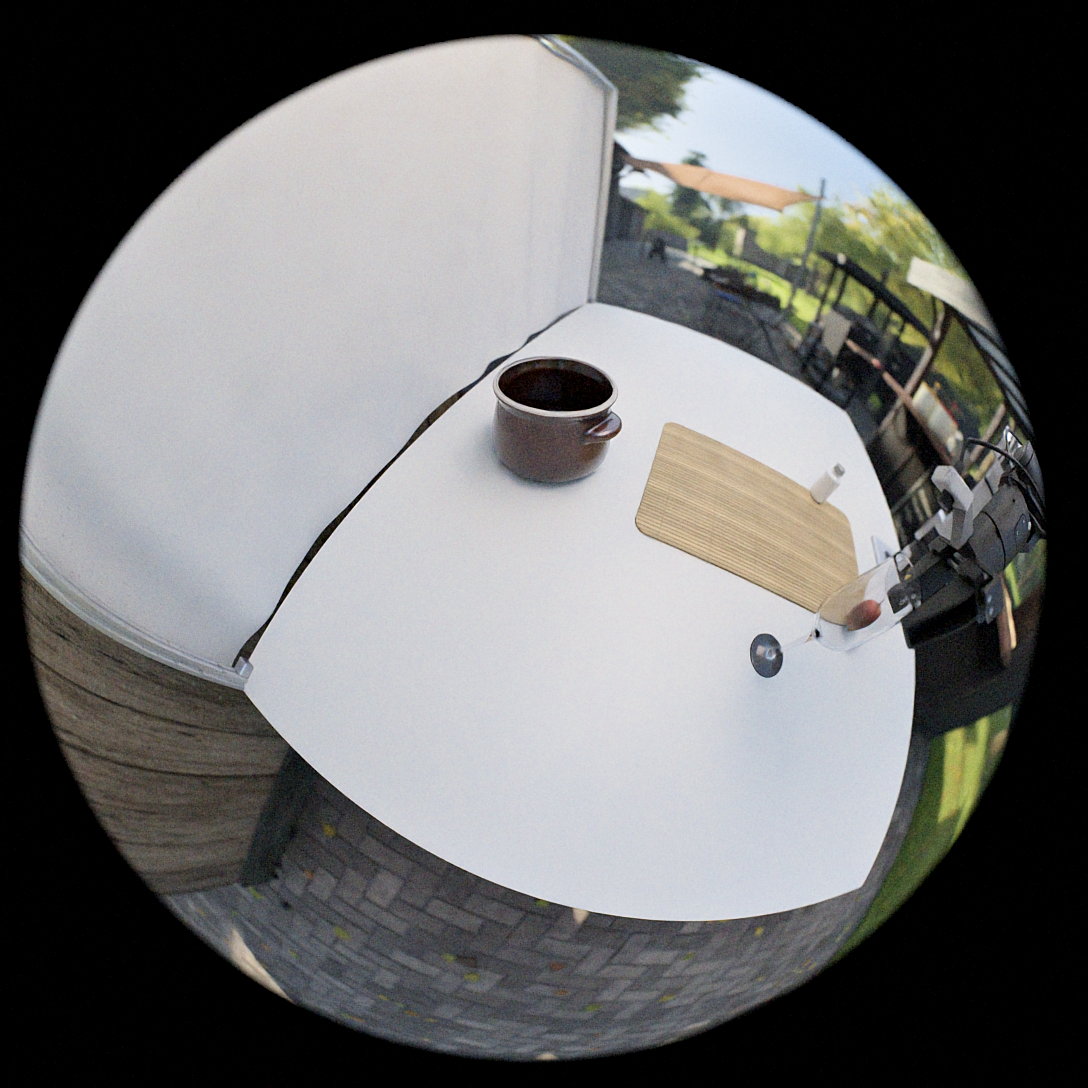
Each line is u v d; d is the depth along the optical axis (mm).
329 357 269
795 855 158
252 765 445
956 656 367
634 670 305
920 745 577
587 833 218
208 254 70
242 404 202
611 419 364
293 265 159
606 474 442
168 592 171
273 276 149
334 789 757
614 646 318
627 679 300
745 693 285
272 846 446
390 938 417
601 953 427
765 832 191
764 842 183
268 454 259
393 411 411
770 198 1856
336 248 184
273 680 275
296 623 315
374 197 168
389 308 307
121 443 80
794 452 514
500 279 474
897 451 1051
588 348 667
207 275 86
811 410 641
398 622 325
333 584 344
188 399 138
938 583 108
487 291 471
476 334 498
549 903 588
